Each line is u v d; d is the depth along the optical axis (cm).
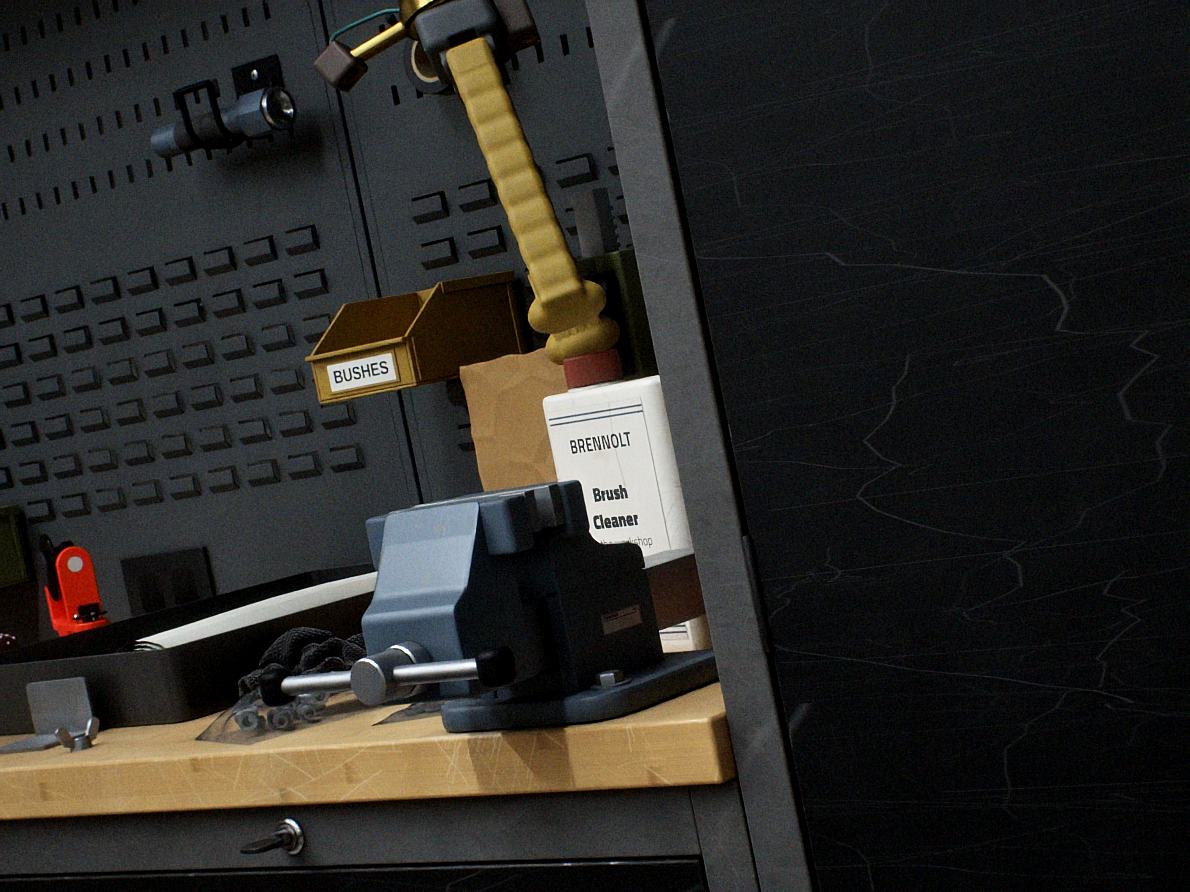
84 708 171.9
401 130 203.7
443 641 128.0
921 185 115.3
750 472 123.8
